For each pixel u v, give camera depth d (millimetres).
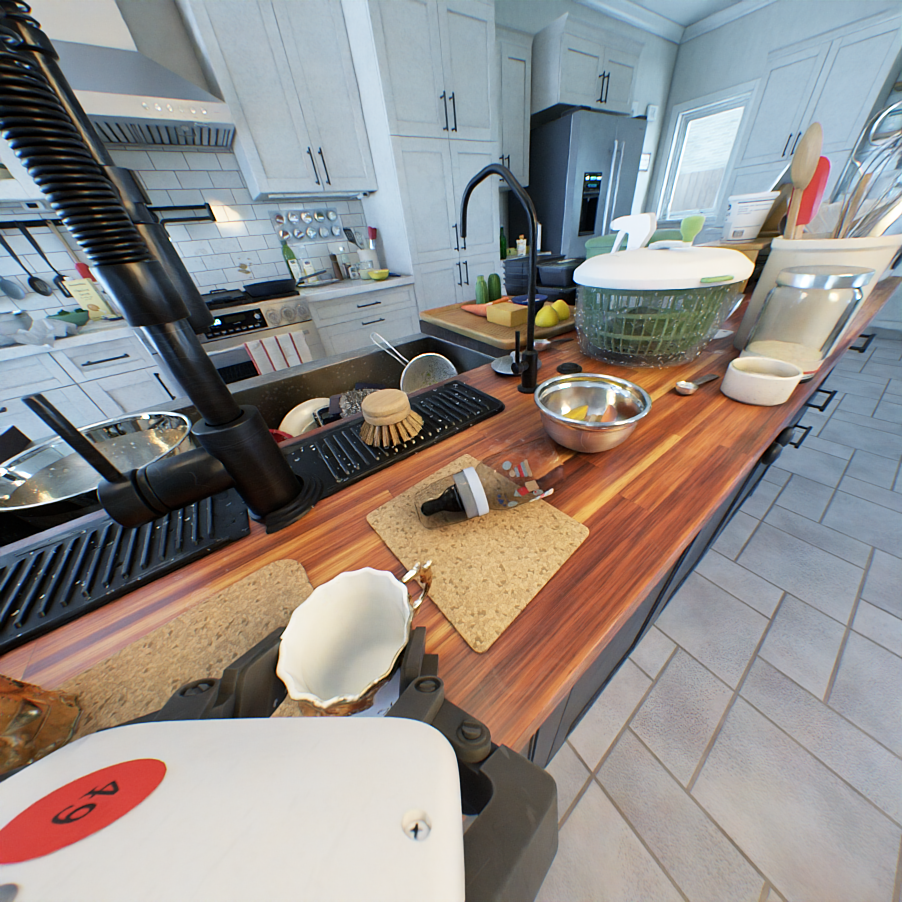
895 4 2180
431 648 200
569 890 629
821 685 856
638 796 722
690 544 568
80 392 1379
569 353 614
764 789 714
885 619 973
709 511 275
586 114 2141
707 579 1127
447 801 61
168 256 318
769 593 1066
